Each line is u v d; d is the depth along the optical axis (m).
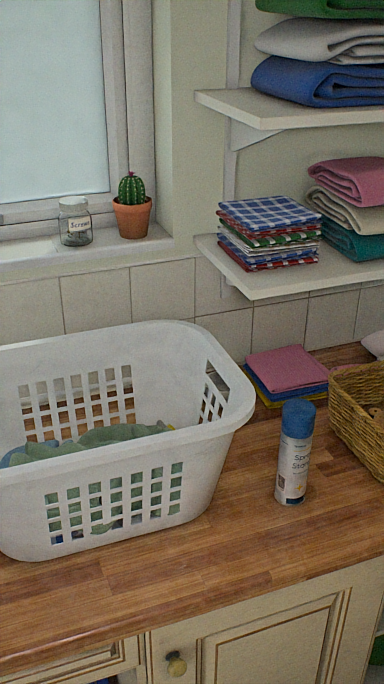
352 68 1.040
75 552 1.074
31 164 1.325
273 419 1.402
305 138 1.363
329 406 1.351
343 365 1.551
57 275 1.313
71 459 0.910
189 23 1.166
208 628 1.090
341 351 1.652
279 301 1.550
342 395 1.265
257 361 1.510
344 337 1.683
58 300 1.344
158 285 1.411
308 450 1.115
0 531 1.002
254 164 1.351
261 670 1.222
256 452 1.305
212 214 1.373
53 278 1.317
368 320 1.684
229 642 1.135
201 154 1.299
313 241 1.227
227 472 1.253
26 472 0.888
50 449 1.152
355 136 1.403
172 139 1.262
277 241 1.185
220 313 1.508
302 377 1.451
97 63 1.274
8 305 1.310
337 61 1.034
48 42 1.224
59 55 1.242
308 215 1.198
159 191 1.400
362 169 1.225
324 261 1.253
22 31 1.199
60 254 1.285
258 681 1.239
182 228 1.364
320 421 1.395
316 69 1.041
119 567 1.052
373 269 1.220
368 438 1.220
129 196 1.310
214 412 1.184
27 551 1.034
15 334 1.347
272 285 1.157
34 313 1.339
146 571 1.045
